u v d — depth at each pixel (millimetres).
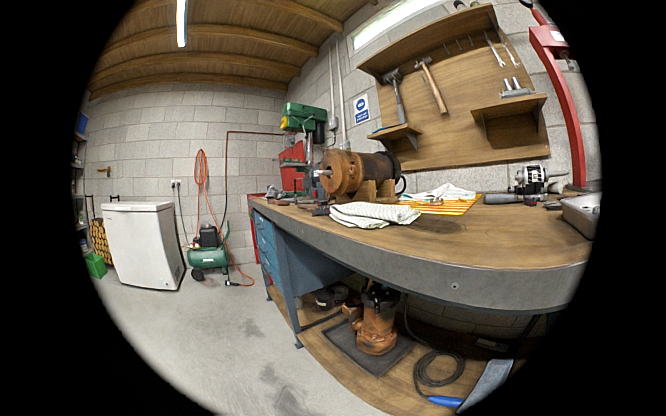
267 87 2009
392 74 741
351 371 355
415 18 612
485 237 135
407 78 730
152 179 1101
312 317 769
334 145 1292
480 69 416
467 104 506
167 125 1230
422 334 507
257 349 525
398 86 782
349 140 1149
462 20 324
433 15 516
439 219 253
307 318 757
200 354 286
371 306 472
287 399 196
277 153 2156
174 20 449
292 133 1200
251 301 1023
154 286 594
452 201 409
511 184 385
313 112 1253
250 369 347
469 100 495
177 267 974
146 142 1033
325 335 583
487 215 212
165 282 701
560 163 175
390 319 472
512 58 256
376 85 904
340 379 309
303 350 586
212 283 1138
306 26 1170
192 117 1450
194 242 1214
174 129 1300
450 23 370
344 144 1139
